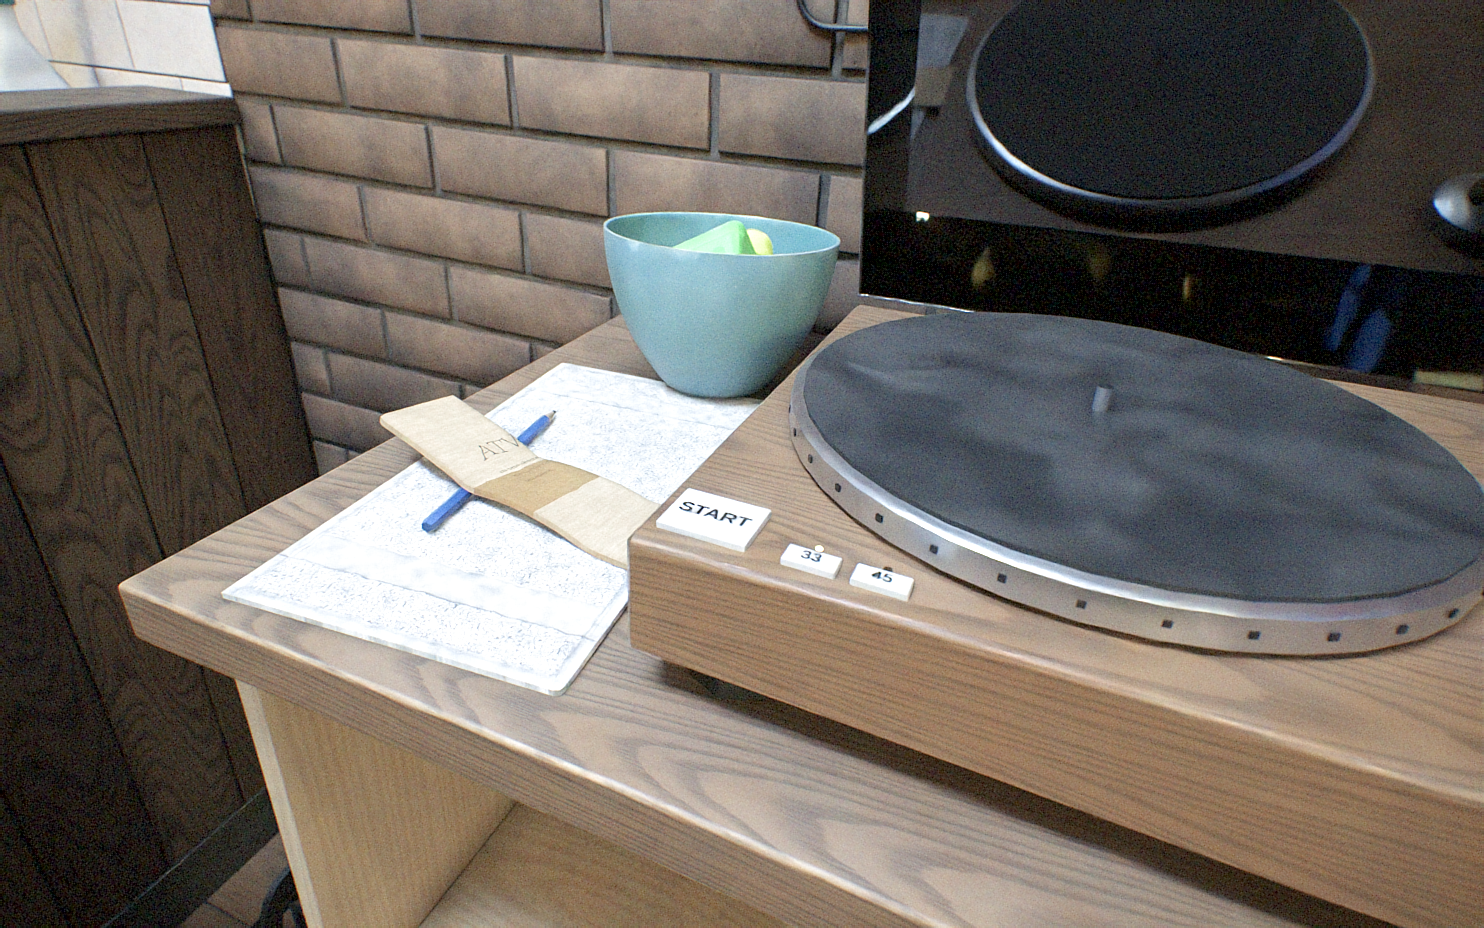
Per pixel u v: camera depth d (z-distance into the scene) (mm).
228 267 1016
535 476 496
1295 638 270
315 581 415
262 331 1076
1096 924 278
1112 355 465
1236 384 433
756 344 582
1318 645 272
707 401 629
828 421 373
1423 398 485
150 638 422
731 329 568
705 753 332
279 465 1144
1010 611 292
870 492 325
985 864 295
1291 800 253
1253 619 267
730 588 311
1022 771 290
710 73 735
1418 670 275
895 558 318
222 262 1008
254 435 1099
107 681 994
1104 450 360
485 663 368
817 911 296
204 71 976
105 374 914
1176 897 288
